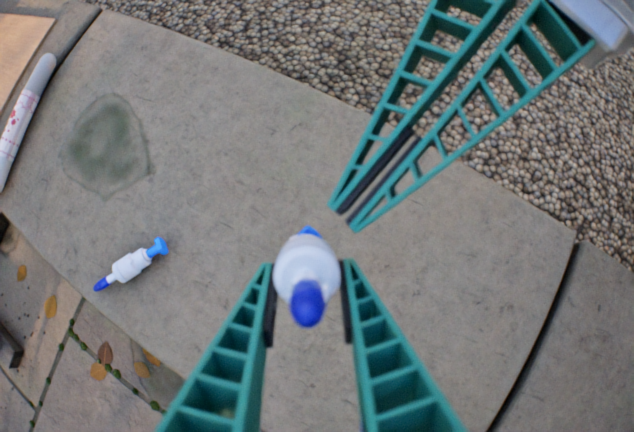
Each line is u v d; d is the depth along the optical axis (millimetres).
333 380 265
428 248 281
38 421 789
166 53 341
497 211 282
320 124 310
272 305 105
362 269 282
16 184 327
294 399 263
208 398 78
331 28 862
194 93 327
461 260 277
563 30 78
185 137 318
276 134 311
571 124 763
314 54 848
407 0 869
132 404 793
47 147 332
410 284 276
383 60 831
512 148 762
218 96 324
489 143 768
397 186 294
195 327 281
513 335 260
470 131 94
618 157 734
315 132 309
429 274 277
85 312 853
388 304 274
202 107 323
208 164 310
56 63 359
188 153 314
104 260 299
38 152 332
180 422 67
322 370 267
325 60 842
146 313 286
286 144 308
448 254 279
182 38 344
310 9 881
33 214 316
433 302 272
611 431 225
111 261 298
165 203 306
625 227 695
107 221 307
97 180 317
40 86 336
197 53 338
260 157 308
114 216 307
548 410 241
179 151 315
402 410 64
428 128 786
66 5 381
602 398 236
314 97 316
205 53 337
